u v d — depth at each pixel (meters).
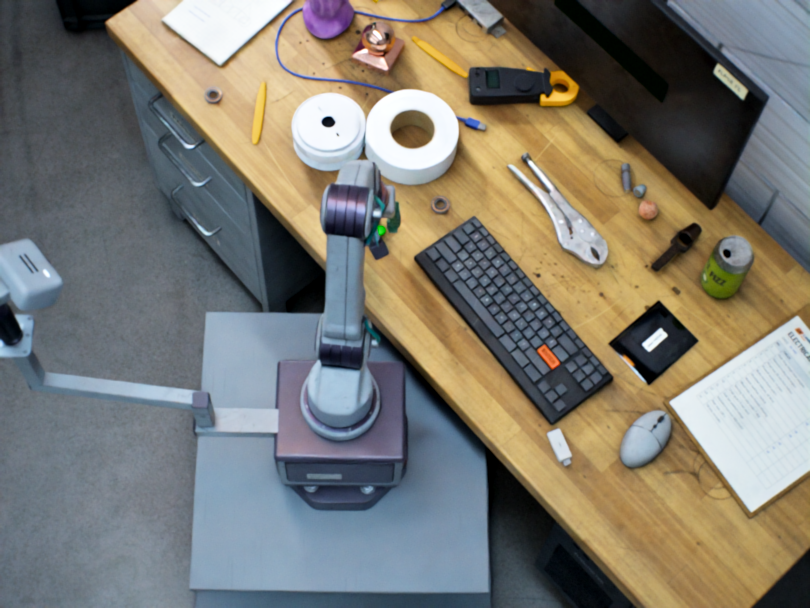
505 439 2.067
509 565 2.733
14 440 2.808
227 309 2.951
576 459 2.057
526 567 2.732
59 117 3.145
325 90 2.322
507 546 2.749
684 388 2.107
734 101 1.856
